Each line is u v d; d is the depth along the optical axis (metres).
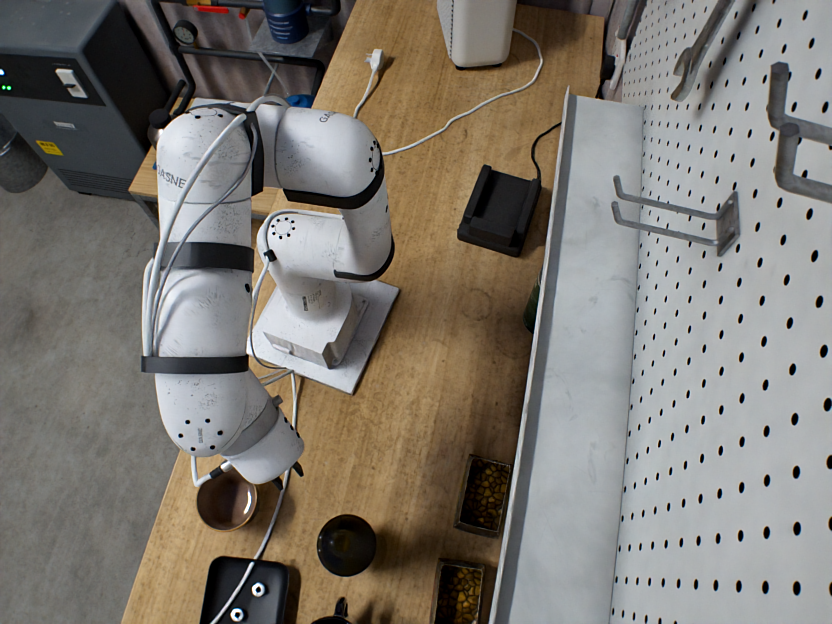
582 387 0.529
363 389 0.915
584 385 0.530
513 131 1.132
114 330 1.957
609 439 0.508
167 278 0.465
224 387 0.469
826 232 0.251
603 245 0.592
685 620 0.315
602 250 0.590
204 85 1.830
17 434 1.804
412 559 0.806
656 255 0.523
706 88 0.454
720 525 0.301
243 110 0.476
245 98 1.869
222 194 0.454
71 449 1.781
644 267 0.557
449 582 0.770
